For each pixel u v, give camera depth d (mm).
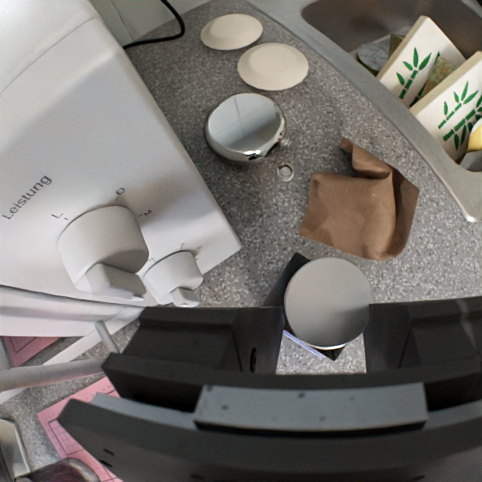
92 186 113
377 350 99
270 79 351
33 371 137
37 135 77
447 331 55
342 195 275
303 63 356
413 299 282
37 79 74
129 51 436
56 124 79
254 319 94
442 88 311
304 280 134
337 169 329
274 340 130
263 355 106
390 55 397
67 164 95
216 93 380
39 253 125
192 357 66
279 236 323
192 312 77
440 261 285
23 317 162
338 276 132
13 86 77
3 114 74
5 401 332
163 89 398
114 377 62
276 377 53
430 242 292
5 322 152
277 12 403
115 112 90
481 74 278
